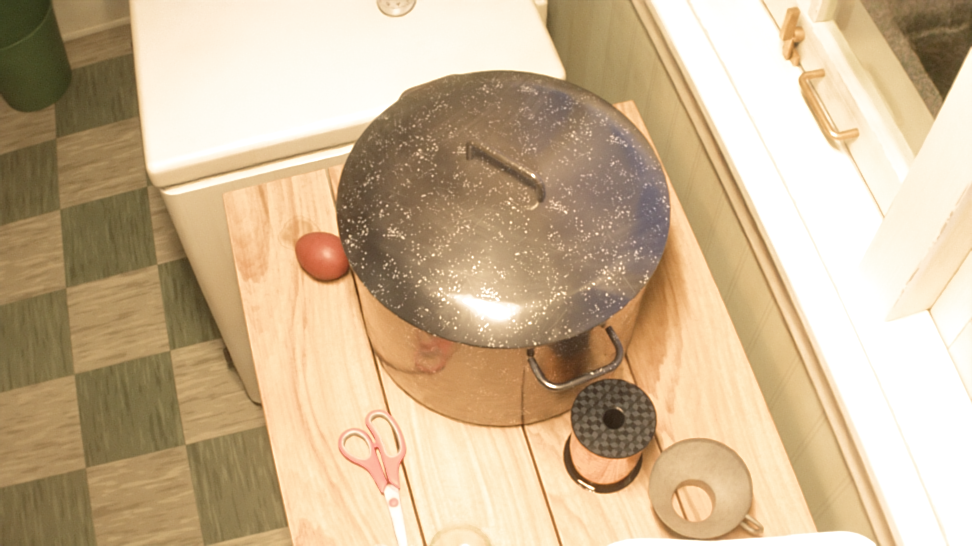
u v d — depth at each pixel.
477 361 1.133
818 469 1.256
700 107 1.244
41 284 2.411
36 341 2.337
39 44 2.483
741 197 1.260
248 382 2.122
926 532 0.969
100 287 2.406
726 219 1.374
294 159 1.577
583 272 1.101
